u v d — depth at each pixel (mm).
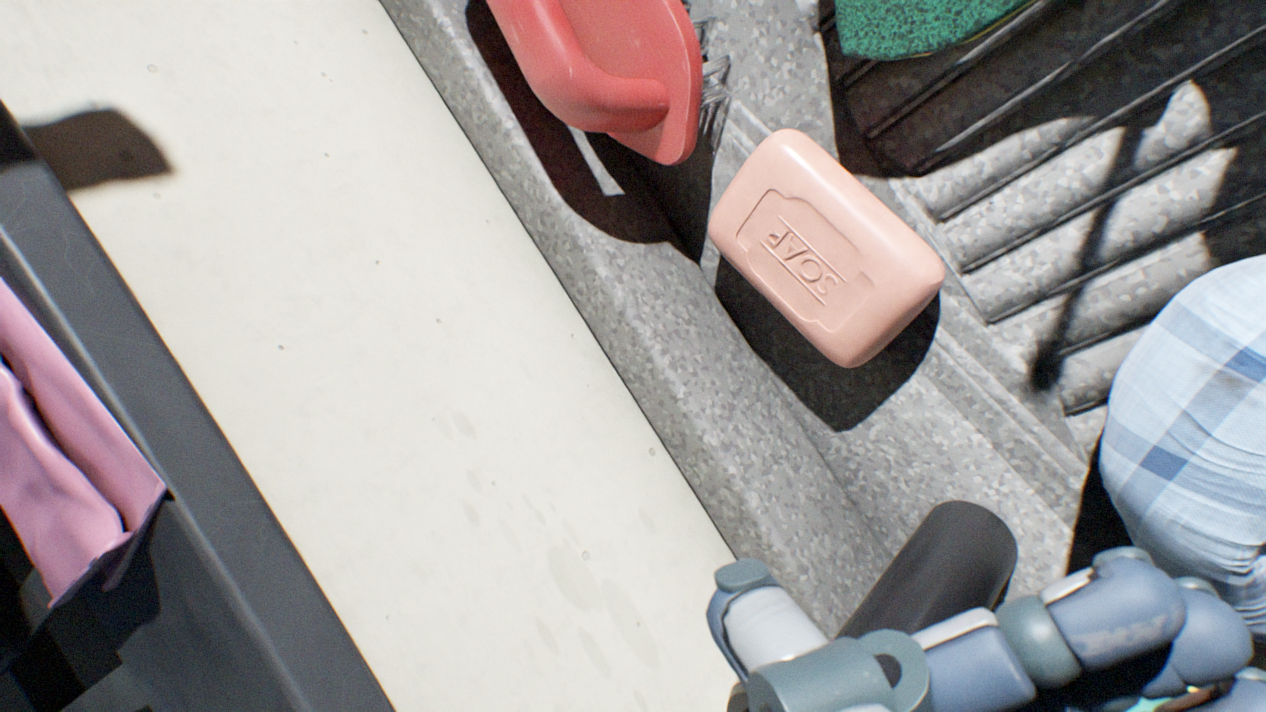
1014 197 333
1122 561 146
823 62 358
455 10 402
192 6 360
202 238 324
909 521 415
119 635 363
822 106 365
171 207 322
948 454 389
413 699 303
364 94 392
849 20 319
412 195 386
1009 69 318
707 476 399
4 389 296
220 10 367
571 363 400
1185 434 278
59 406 291
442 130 410
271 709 285
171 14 353
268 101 363
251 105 357
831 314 366
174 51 348
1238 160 290
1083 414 350
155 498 276
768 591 156
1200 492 279
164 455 277
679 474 411
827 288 362
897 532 421
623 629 361
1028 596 151
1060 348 343
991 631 149
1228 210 297
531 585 345
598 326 406
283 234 343
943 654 150
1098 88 304
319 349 333
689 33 355
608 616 360
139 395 280
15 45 315
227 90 354
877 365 394
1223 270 284
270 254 337
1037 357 350
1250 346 270
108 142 319
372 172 378
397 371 348
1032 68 314
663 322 401
